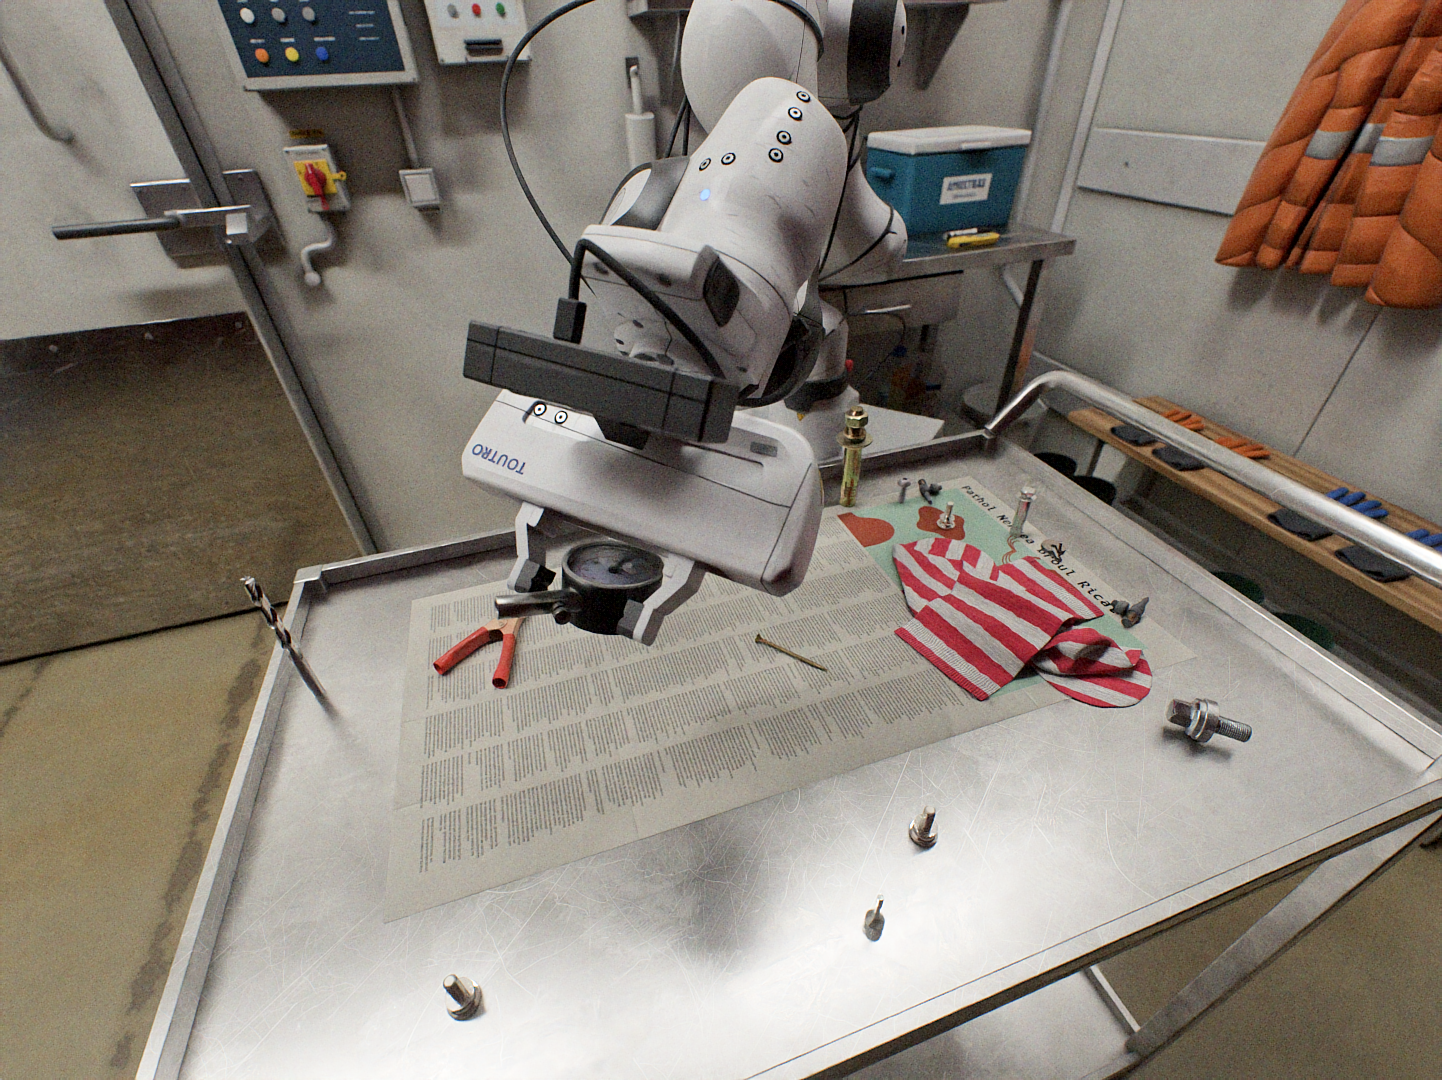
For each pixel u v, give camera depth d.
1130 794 0.449
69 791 1.461
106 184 1.294
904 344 2.237
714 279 0.281
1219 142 1.619
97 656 1.806
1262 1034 1.024
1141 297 1.928
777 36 0.471
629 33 1.507
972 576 0.608
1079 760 0.472
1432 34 1.150
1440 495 1.374
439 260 1.650
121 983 1.143
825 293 1.470
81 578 1.712
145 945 1.192
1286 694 0.512
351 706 0.538
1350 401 1.490
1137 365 1.989
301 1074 0.340
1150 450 1.643
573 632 0.598
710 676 0.549
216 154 1.402
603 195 1.683
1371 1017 1.037
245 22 1.230
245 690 1.684
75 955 1.183
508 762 0.488
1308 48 1.424
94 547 1.678
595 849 0.431
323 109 1.415
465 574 0.674
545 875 0.419
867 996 0.359
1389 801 0.418
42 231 1.304
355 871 0.426
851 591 0.630
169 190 1.318
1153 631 0.572
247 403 1.597
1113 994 0.857
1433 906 1.164
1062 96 1.913
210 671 1.744
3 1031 1.091
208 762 1.509
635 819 0.448
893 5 0.583
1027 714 0.506
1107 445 2.159
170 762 1.513
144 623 1.837
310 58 1.286
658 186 0.368
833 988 0.362
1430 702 1.469
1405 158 1.201
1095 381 2.134
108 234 1.282
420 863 0.428
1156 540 0.645
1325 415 1.543
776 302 0.332
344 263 1.590
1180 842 0.421
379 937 0.393
